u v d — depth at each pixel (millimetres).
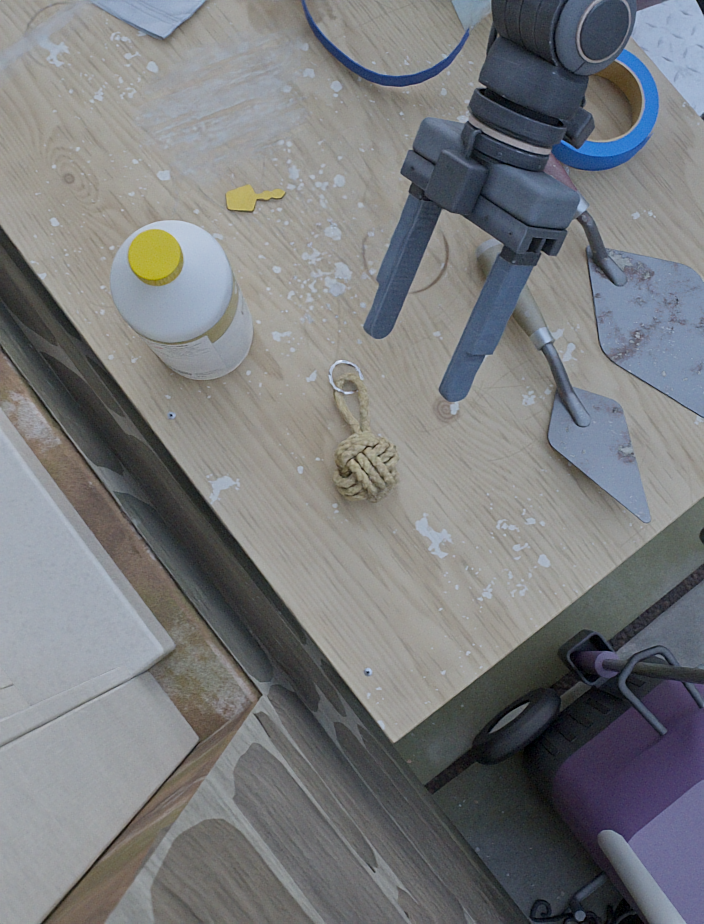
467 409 947
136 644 829
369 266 959
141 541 899
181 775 677
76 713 644
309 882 563
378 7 983
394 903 749
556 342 952
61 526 838
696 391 945
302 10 983
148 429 1597
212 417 947
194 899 389
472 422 945
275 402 948
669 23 1554
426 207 836
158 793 672
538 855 1627
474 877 1316
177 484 1447
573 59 718
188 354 827
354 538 936
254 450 944
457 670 925
